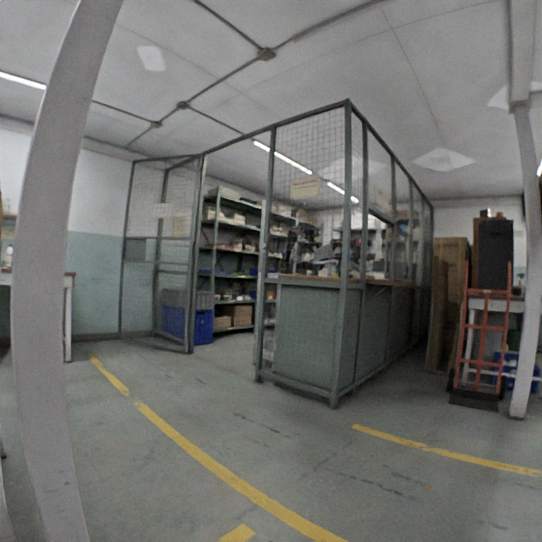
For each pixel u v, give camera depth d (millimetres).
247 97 2123
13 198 2240
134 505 816
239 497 946
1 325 2182
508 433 1293
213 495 943
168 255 3675
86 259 2868
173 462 1124
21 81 1587
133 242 3097
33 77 1614
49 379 460
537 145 2057
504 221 2003
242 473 1104
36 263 447
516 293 1999
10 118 2107
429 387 2174
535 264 1468
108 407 1532
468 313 3885
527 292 1495
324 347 1966
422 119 2141
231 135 2823
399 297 2884
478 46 1211
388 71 1631
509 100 1593
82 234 2821
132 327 3305
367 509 877
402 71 1603
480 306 2085
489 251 2084
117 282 3156
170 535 711
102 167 2936
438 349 2586
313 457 1252
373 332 2319
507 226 1985
